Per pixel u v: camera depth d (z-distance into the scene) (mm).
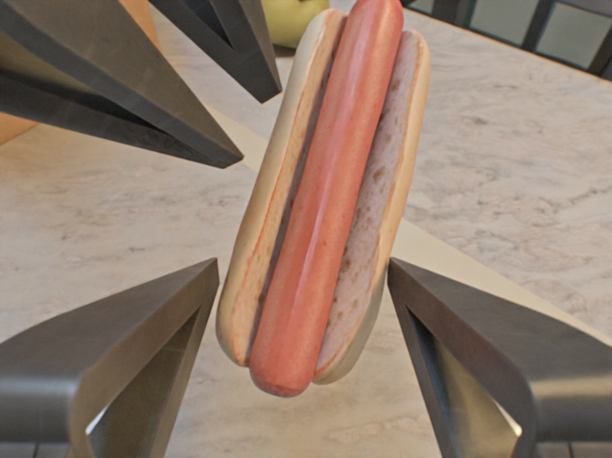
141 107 102
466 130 378
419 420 236
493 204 328
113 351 80
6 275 288
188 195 331
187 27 139
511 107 398
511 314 94
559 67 436
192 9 134
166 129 112
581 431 69
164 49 450
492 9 1309
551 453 68
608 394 69
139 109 103
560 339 82
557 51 1269
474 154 360
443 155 359
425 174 346
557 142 370
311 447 228
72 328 87
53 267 292
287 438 230
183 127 111
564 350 78
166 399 108
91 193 331
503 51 453
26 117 109
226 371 251
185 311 116
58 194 330
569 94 410
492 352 80
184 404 240
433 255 300
